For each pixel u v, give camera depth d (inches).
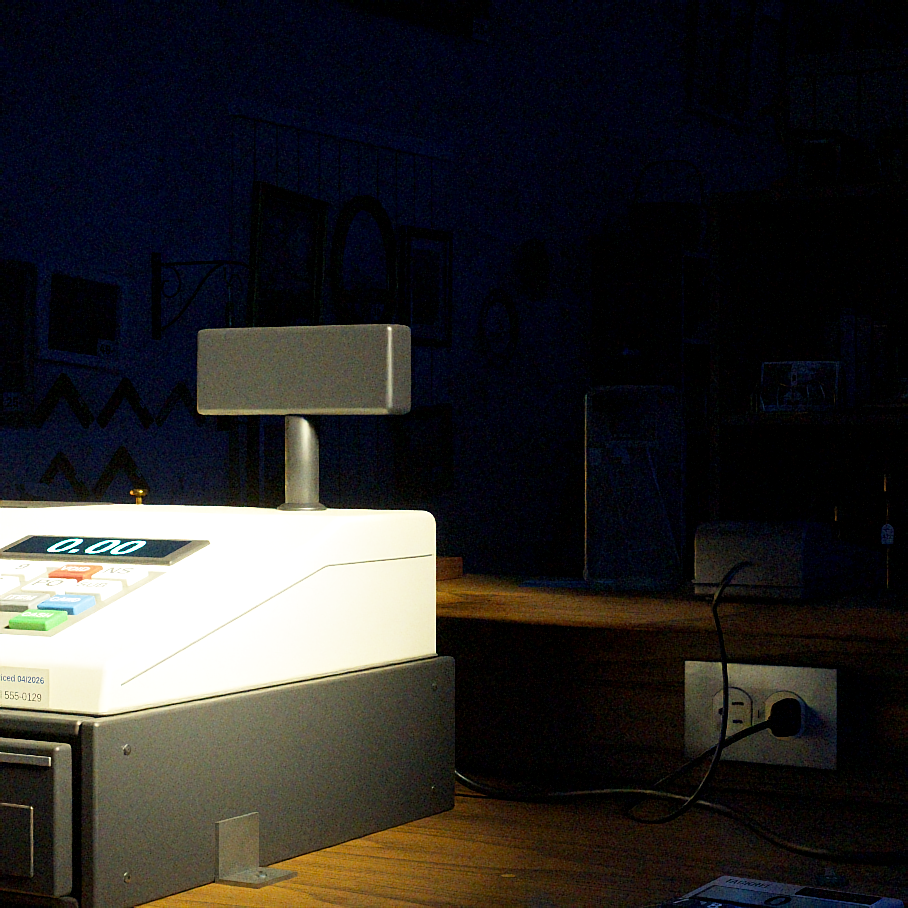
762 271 156.46
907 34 398.49
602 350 283.87
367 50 237.38
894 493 146.70
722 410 150.07
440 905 46.39
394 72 242.36
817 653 59.88
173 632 47.81
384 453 239.96
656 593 58.63
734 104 326.99
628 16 295.90
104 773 45.22
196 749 48.01
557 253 277.60
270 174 220.39
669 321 279.08
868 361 153.25
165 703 47.47
